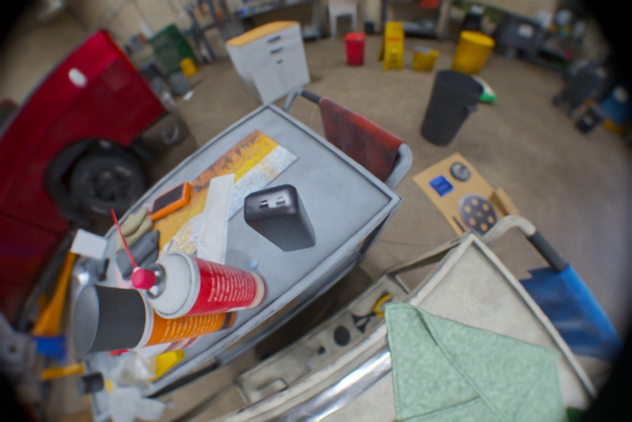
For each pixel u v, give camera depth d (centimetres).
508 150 120.3
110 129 110.0
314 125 174.5
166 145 225.2
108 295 10.5
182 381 49.4
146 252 34.5
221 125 211.5
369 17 280.0
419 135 145.5
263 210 18.5
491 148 125.0
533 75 173.1
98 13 233.5
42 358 49.3
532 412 10.0
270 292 29.8
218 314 23.7
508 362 15.5
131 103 112.5
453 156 128.1
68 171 144.3
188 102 285.7
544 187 96.6
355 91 193.2
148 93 118.6
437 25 234.0
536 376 12.4
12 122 45.9
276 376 66.4
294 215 18.7
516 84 164.6
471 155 126.0
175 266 13.6
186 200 42.0
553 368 11.8
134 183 155.6
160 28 319.4
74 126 84.7
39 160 72.0
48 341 88.2
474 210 104.2
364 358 22.5
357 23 297.7
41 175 77.4
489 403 13.4
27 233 80.9
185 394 82.1
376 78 202.1
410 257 102.6
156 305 12.0
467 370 17.3
